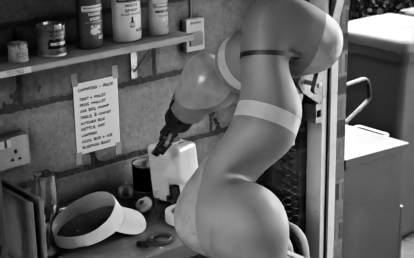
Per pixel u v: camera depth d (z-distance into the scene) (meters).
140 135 2.853
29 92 2.570
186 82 2.298
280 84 1.919
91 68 2.683
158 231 2.519
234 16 2.991
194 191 1.909
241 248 1.841
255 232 1.832
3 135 2.540
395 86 4.242
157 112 2.875
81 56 2.460
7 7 2.469
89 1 2.493
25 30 2.519
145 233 2.508
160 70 2.846
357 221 3.391
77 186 2.744
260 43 1.926
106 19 2.679
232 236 1.839
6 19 2.475
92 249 2.419
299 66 2.005
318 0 2.919
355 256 3.430
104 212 2.587
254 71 1.931
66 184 2.717
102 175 2.794
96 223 2.576
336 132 3.183
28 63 2.391
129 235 2.497
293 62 1.989
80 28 2.511
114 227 2.435
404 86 4.230
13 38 2.501
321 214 3.118
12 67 2.354
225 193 1.868
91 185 2.776
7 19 2.477
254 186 1.890
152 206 2.684
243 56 1.960
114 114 2.769
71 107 2.669
